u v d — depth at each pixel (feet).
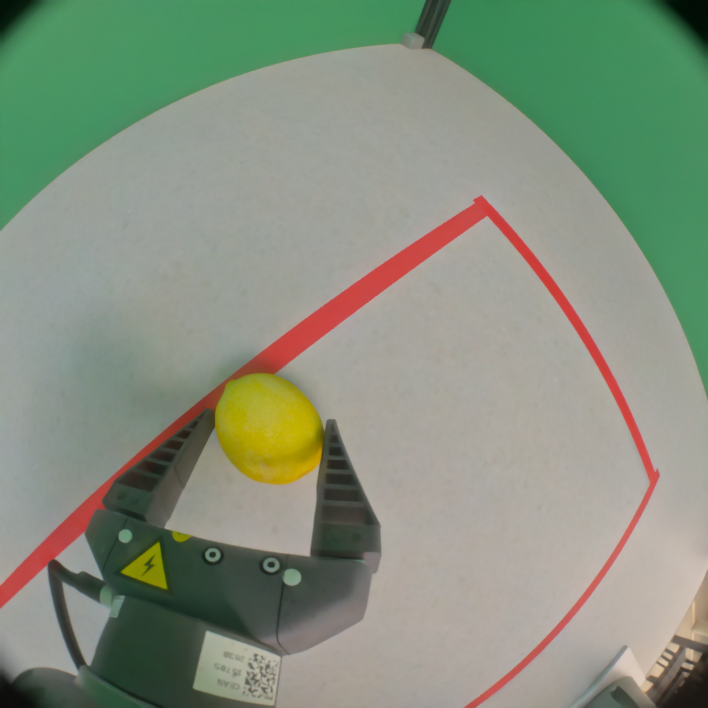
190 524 0.600
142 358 0.665
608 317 0.951
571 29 0.621
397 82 1.072
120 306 0.681
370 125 0.955
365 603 0.255
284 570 0.269
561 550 0.719
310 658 0.552
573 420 0.820
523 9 0.695
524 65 0.970
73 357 0.627
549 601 0.672
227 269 0.749
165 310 0.700
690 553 0.816
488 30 0.930
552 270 0.936
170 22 0.523
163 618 0.169
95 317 0.661
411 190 0.901
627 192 1.022
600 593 0.698
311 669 0.542
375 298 0.794
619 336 0.944
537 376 0.827
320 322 0.756
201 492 0.624
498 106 1.175
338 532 0.342
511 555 0.696
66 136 0.621
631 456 0.840
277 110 0.913
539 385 0.822
